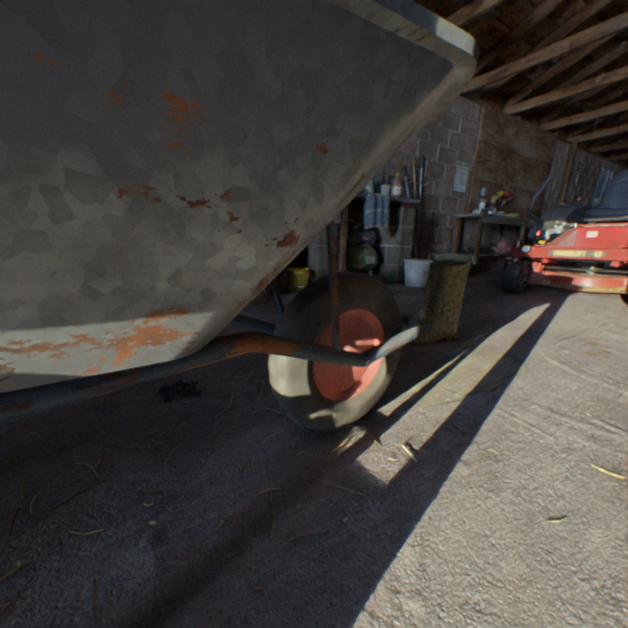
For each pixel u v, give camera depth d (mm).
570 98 5027
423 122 398
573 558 472
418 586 426
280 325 632
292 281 2746
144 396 914
